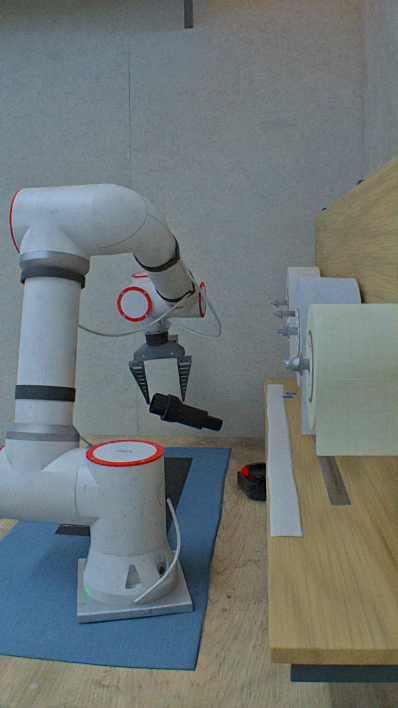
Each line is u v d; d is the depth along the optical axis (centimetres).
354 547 65.9
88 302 170.7
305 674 50.2
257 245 164.1
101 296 170.1
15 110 165.7
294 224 162.4
